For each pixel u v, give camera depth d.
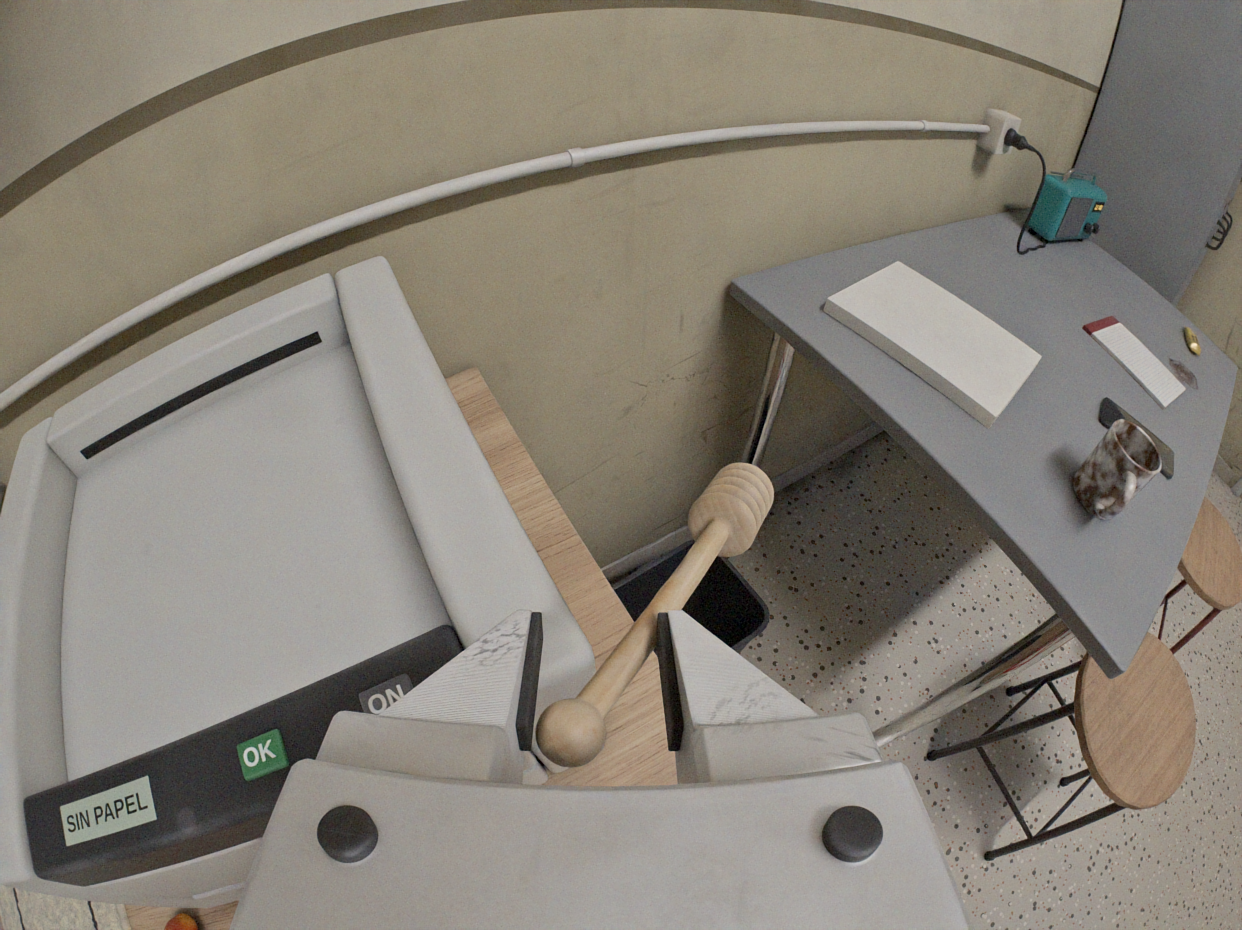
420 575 0.263
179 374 0.310
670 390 0.875
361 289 0.347
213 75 0.275
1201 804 0.720
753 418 0.928
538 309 0.629
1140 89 0.762
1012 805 0.746
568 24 0.397
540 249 0.570
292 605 0.248
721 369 0.907
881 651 1.129
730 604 0.990
